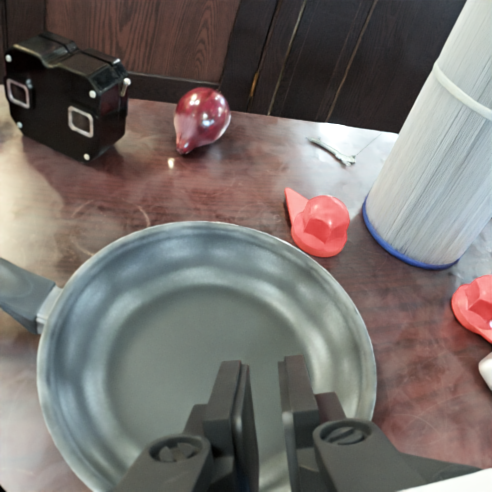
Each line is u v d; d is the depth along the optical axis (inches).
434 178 13.97
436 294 15.27
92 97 11.57
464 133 12.95
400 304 14.22
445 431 10.89
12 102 11.90
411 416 10.94
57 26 38.91
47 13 37.52
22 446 6.50
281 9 47.36
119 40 43.07
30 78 11.41
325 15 50.09
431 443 10.44
